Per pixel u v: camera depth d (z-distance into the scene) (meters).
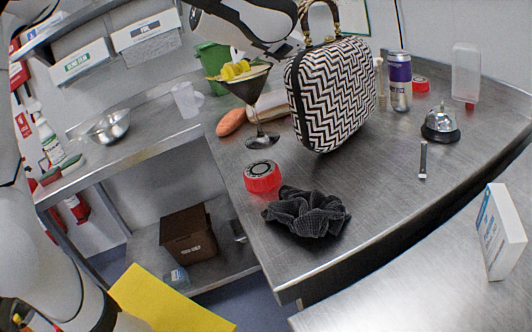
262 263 0.316
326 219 0.300
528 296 0.182
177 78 1.306
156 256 1.367
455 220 0.316
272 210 0.339
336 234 0.315
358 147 0.472
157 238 1.490
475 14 0.471
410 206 0.329
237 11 0.354
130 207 1.549
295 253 0.317
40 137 0.787
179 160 1.539
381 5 0.796
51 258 0.244
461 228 0.302
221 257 1.280
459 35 0.561
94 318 0.309
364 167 0.421
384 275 0.288
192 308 0.475
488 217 0.252
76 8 0.928
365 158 0.441
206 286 1.150
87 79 1.131
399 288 0.267
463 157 0.376
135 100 1.272
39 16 0.219
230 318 1.195
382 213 0.333
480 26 0.476
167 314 0.470
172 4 1.031
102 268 1.632
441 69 0.637
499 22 0.412
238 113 0.672
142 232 1.564
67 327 0.274
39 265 0.202
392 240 0.321
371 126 0.524
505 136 0.386
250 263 1.214
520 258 0.225
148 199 1.573
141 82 1.261
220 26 0.448
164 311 0.476
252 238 0.353
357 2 0.892
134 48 0.988
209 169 1.635
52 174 0.756
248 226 0.374
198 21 0.426
